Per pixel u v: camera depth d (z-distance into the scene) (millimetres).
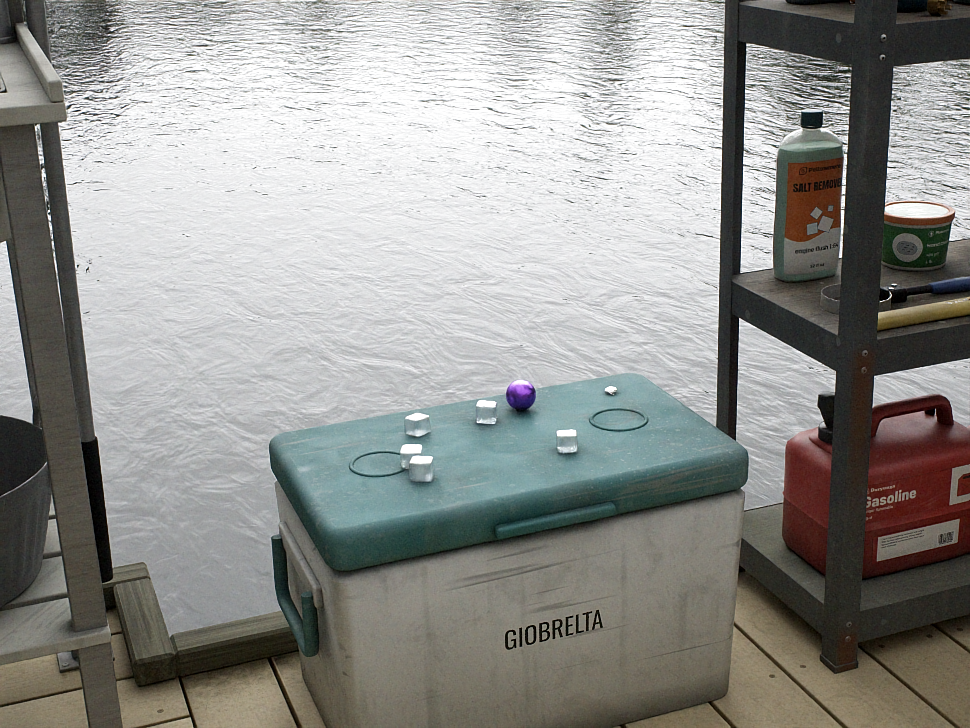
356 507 1708
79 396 2059
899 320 1882
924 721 1888
